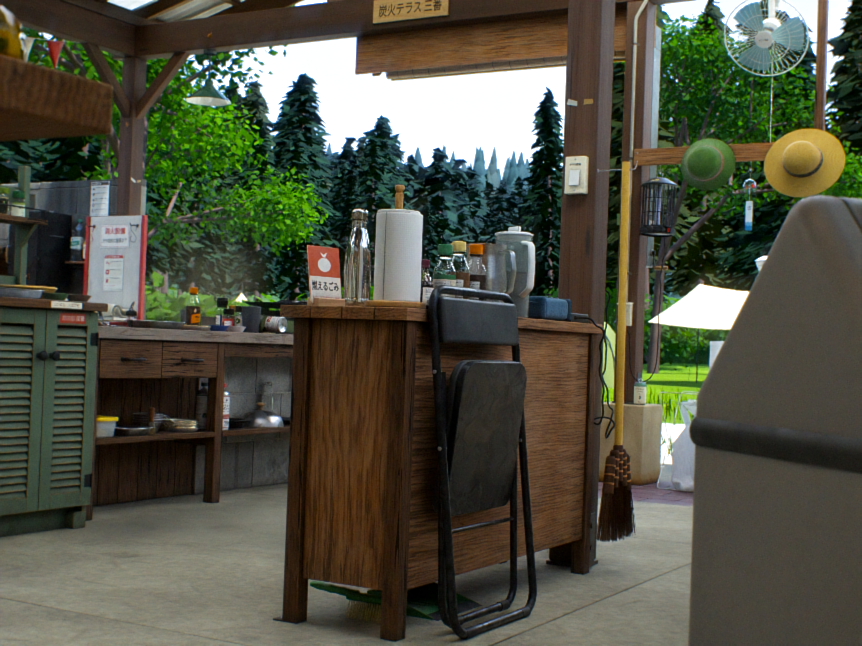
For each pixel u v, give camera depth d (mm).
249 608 3214
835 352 1110
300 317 3062
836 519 1099
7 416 4116
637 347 6715
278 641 2874
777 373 1194
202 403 5348
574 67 4070
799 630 1143
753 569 1219
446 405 3004
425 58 7554
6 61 950
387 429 2963
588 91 4043
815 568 1124
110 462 5043
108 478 5035
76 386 4370
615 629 3131
